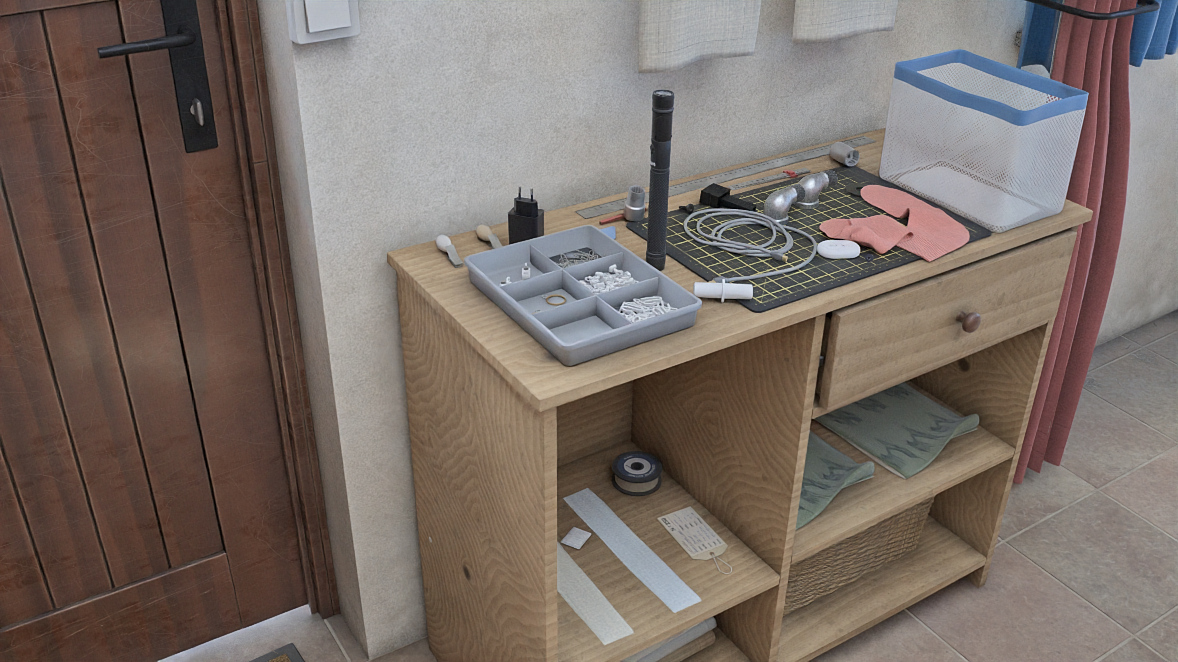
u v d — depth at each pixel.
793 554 1.686
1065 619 2.019
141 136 1.504
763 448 1.640
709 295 1.423
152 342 1.639
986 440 1.940
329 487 1.825
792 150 1.932
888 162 1.763
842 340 1.481
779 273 1.492
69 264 1.521
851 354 1.506
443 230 1.617
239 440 1.787
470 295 1.441
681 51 1.562
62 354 1.572
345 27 1.370
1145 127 2.525
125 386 1.656
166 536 1.800
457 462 1.560
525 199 1.524
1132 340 2.878
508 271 1.492
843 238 1.557
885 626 2.005
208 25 1.474
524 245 1.498
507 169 1.630
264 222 1.601
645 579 1.676
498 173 1.625
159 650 1.884
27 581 1.697
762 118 1.860
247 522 1.866
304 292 1.633
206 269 1.627
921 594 1.970
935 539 2.092
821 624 1.903
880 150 1.894
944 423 1.969
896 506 1.786
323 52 1.401
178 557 1.831
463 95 1.537
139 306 1.604
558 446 1.892
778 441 1.603
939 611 2.037
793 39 1.697
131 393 1.657
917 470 1.860
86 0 1.379
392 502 1.793
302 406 1.777
